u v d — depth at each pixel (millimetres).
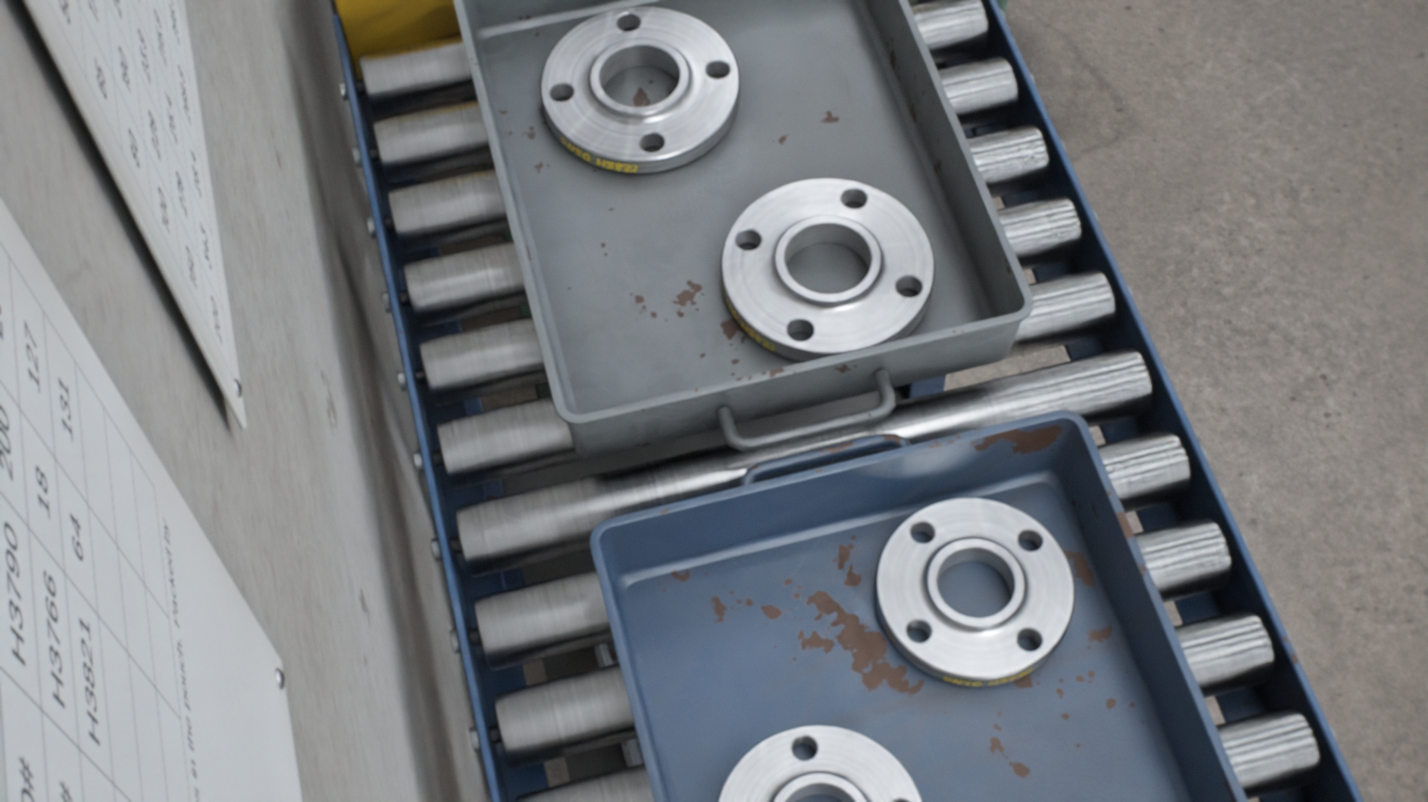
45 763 342
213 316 679
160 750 435
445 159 1383
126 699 414
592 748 1148
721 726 1119
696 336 1266
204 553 550
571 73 1367
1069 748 1107
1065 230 1317
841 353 1235
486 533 1198
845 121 1362
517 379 1281
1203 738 1050
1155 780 1095
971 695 1126
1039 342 1286
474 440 1234
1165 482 1214
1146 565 1096
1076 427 1151
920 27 1416
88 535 415
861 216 1293
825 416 1909
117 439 468
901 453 1140
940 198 1321
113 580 428
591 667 1770
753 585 1168
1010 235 1312
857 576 1169
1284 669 1157
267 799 558
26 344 400
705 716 1123
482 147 1383
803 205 1299
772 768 1087
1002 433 1149
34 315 413
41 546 374
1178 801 1088
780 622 1154
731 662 1141
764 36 1407
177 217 649
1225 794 1035
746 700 1128
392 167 1376
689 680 1135
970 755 1106
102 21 591
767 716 1122
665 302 1282
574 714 1132
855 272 1291
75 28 542
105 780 381
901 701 1125
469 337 1277
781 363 1253
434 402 1279
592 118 1344
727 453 1224
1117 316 1311
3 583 342
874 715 1121
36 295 419
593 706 1134
